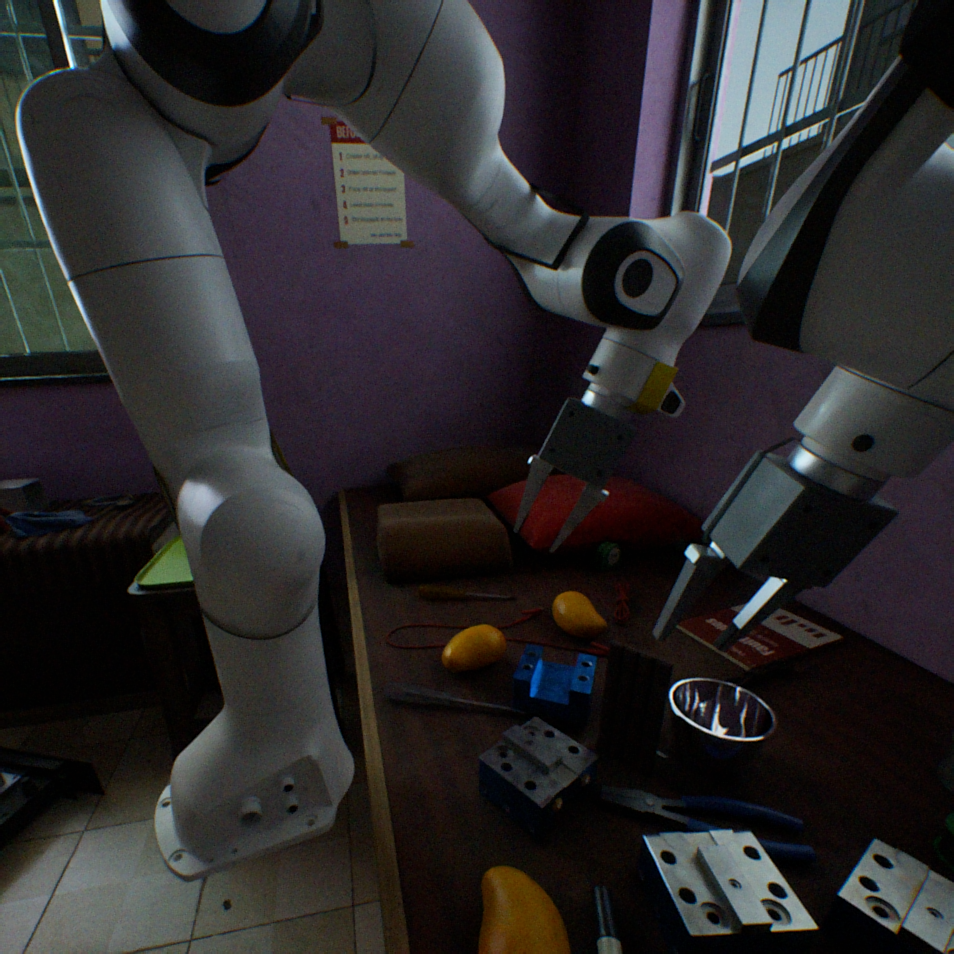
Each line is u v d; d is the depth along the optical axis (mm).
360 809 1182
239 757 505
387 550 1075
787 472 377
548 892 469
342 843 1103
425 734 665
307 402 1719
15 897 1021
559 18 1427
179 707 1242
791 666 751
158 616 1145
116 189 310
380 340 1682
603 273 477
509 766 546
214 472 390
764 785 569
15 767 1235
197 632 1500
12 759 1238
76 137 298
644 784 577
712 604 952
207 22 263
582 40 1457
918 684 717
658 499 1170
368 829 1132
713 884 416
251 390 420
